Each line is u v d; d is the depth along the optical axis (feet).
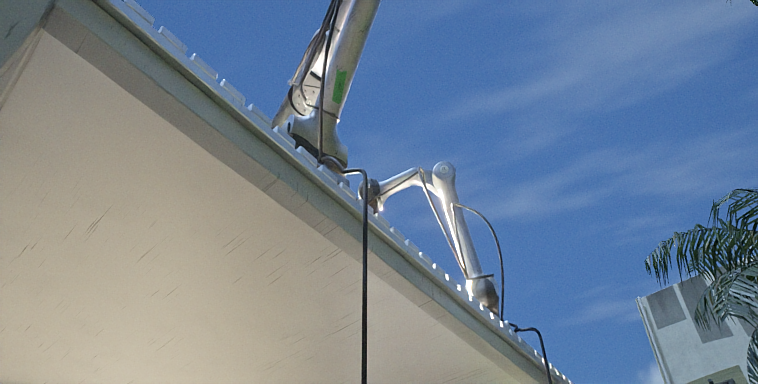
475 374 3.364
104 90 1.626
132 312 2.717
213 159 1.863
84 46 1.382
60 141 1.789
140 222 2.138
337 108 2.413
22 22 1.202
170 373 3.327
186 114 1.567
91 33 1.353
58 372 3.320
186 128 1.609
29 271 2.414
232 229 2.178
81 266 2.385
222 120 1.657
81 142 1.794
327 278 2.478
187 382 3.441
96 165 1.881
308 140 2.339
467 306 2.689
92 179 1.938
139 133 1.766
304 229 2.182
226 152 1.688
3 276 2.443
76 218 2.115
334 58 2.403
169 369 3.279
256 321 2.800
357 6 2.388
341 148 2.454
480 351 2.850
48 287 2.525
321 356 3.148
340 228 2.001
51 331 2.883
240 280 2.484
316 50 2.346
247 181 1.952
